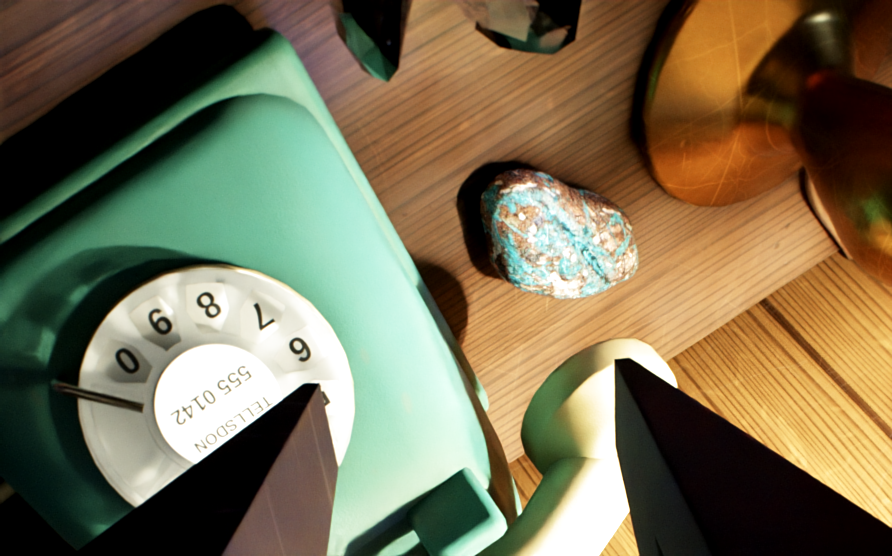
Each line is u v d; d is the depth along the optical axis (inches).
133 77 13.49
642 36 16.98
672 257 21.10
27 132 13.31
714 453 3.54
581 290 18.77
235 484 3.58
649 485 3.86
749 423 23.66
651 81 17.32
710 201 19.87
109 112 13.64
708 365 24.51
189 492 3.55
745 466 3.46
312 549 4.13
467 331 19.69
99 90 13.39
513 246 17.51
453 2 14.95
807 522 3.16
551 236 17.53
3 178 13.56
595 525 15.87
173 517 3.42
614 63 17.08
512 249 17.57
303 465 4.02
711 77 17.38
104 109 13.58
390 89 15.41
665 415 3.79
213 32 13.59
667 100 17.56
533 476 24.24
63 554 18.56
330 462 4.38
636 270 20.84
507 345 20.50
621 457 4.36
